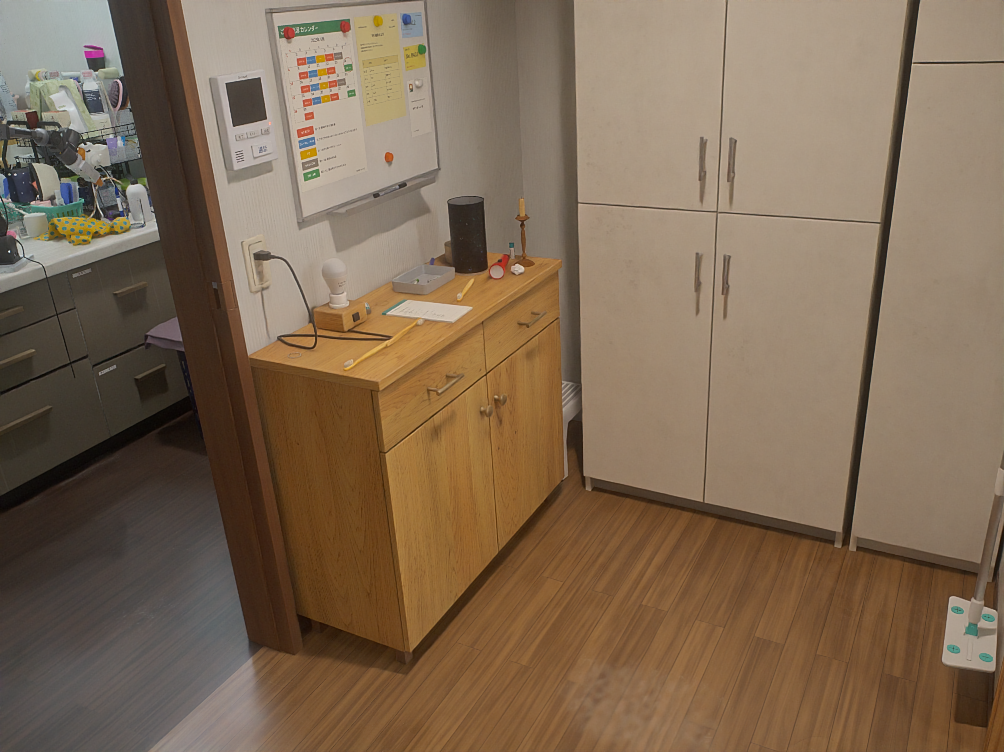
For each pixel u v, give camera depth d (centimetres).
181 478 309.1
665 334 249.6
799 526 258.2
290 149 199.1
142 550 269.7
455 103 259.1
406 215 245.6
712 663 212.3
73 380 307.9
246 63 185.5
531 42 283.3
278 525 209.6
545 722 198.4
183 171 174.8
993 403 214.2
